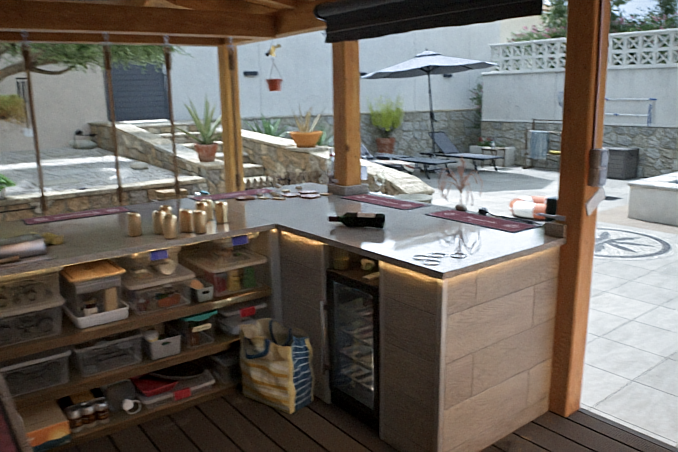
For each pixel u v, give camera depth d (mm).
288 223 3152
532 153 12584
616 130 11432
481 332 2479
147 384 3100
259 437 2783
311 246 2975
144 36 4713
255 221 3222
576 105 2580
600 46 2485
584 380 3258
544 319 2773
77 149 10074
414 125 15255
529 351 2741
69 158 8931
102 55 8504
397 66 11435
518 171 12390
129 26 3767
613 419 2848
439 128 15847
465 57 16433
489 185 10513
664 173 10811
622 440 2667
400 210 3450
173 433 2824
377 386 2704
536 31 13164
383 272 2546
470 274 2367
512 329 2620
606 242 6300
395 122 14080
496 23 17008
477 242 2660
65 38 4351
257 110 12707
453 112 16087
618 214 7772
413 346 2462
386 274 2533
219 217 3172
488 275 2442
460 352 2413
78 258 2556
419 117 15316
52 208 5799
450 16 3015
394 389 2610
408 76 13346
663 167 10798
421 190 6565
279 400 2989
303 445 2712
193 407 3067
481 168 13008
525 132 12629
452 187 10358
